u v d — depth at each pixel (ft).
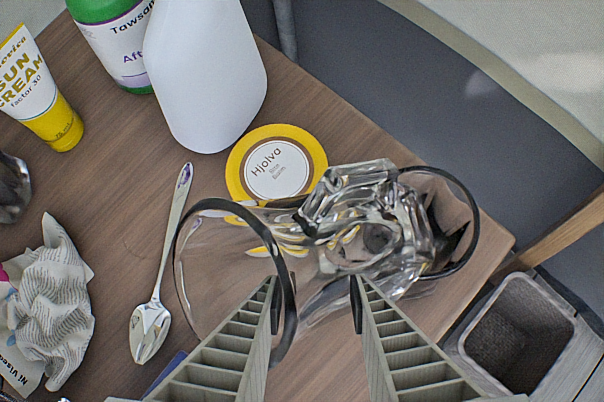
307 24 3.214
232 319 0.482
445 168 3.272
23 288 1.114
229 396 0.327
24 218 1.344
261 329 0.450
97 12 1.080
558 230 2.341
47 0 1.718
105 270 1.278
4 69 1.066
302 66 3.796
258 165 1.171
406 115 3.139
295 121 1.389
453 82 2.506
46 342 1.091
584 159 2.101
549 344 2.977
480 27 2.030
